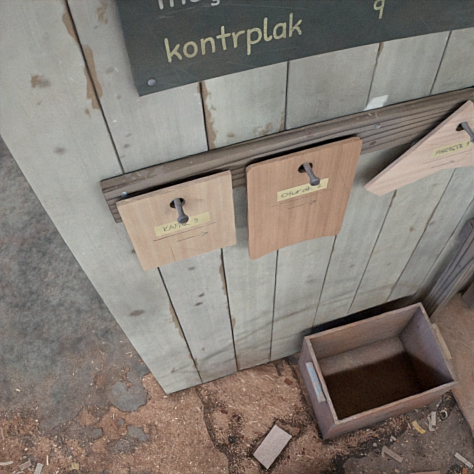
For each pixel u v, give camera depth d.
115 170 0.741
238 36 0.593
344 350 1.824
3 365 1.859
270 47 0.623
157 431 1.723
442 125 0.834
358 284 1.470
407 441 1.671
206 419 1.741
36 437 1.710
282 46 0.627
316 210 0.932
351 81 0.741
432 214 1.240
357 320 1.766
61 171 0.704
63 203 0.762
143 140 0.708
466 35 0.726
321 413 1.616
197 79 0.630
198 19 0.554
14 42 0.511
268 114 0.747
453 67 0.783
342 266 1.318
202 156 0.763
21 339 1.917
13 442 1.699
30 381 1.825
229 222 0.870
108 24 0.535
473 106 0.810
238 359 1.692
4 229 2.201
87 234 0.848
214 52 0.602
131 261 0.965
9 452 1.679
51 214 0.774
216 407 1.765
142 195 0.743
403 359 1.825
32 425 1.734
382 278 1.495
